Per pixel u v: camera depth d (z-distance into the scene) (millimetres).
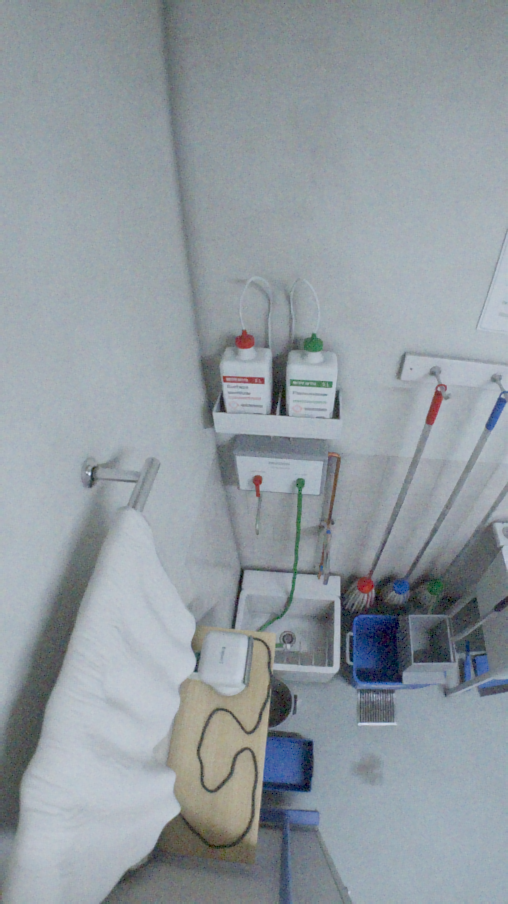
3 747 290
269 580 1879
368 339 940
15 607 342
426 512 1477
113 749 339
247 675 753
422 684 1502
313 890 558
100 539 534
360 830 1304
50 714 275
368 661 1809
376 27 447
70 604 450
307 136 606
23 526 361
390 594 1807
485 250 739
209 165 653
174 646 542
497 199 653
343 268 808
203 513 1143
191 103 561
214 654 772
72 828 227
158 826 405
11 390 331
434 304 852
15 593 343
